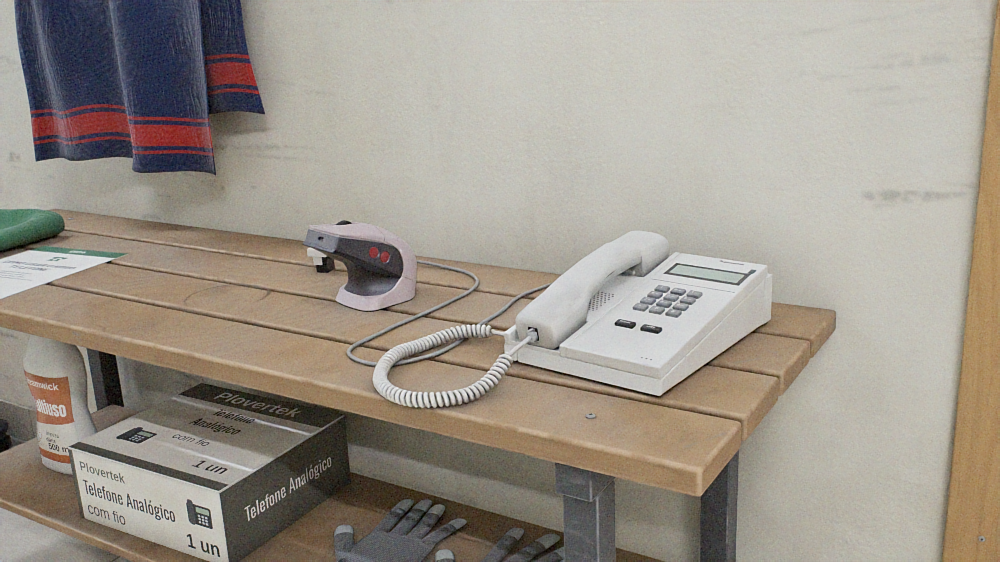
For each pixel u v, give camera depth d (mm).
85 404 1303
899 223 872
